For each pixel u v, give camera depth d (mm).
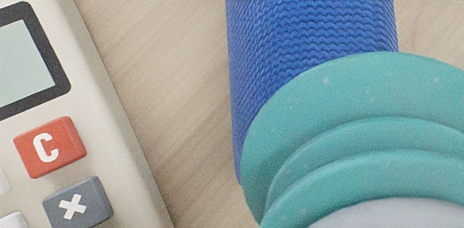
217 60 169
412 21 176
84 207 134
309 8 118
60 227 133
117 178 142
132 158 146
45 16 144
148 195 145
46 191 139
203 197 160
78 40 148
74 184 136
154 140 163
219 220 159
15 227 133
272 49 118
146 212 142
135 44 168
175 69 167
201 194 161
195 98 166
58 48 143
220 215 160
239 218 160
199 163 162
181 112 165
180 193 160
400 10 177
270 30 119
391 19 127
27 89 141
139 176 145
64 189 135
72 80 143
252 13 124
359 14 119
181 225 158
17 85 141
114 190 141
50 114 141
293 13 117
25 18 143
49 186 140
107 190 141
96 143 142
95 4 170
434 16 177
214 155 163
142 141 162
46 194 139
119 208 141
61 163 135
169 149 162
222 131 165
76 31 151
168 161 162
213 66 168
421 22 177
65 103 142
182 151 163
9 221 132
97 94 145
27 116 141
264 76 118
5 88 140
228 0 140
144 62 167
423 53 174
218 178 162
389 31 124
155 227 142
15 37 142
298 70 115
